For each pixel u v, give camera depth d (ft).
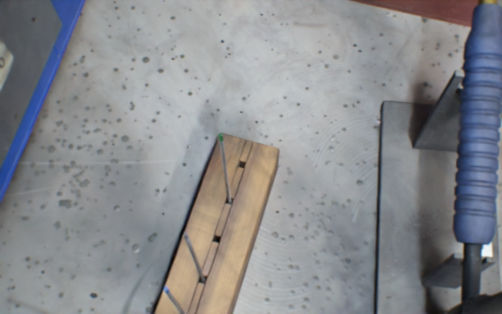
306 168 1.720
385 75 1.827
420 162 1.690
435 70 1.832
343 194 1.692
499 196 1.689
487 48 1.342
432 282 1.529
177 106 1.791
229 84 1.817
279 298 1.589
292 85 1.816
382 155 1.699
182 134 1.759
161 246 1.640
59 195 1.693
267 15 1.904
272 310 1.578
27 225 1.663
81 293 1.596
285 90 1.810
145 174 1.714
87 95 1.804
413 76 1.825
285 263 1.622
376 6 1.911
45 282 1.607
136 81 1.821
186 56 1.852
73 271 1.617
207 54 1.854
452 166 1.686
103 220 1.667
